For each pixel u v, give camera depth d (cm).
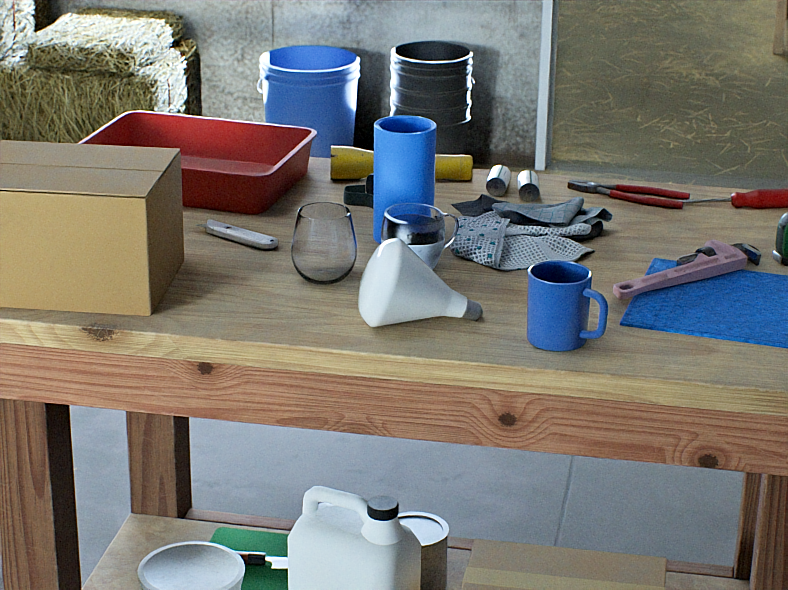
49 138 534.9
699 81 654.7
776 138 592.6
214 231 261.5
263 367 229.0
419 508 360.9
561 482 371.8
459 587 293.3
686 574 297.9
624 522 356.8
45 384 237.3
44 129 534.2
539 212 264.5
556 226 261.6
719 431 221.6
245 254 255.7
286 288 244.2
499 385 223.4
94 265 232.6
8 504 250.5
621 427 223.9
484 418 227.0
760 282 247.5
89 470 373.7
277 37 558.7
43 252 232.8
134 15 555.2
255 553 298.3
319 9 552.7
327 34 555.3
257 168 289.8
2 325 233.6
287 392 230.8
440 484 370.3
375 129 254.8
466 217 264.0
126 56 517.8
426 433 229.4
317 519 268.5
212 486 368.1
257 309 237.4
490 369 222.8
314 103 529.3
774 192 275.4
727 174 557.3
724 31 724.4
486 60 549.0
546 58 543.8
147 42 529.9
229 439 387.6
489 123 556.6
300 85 526.9
